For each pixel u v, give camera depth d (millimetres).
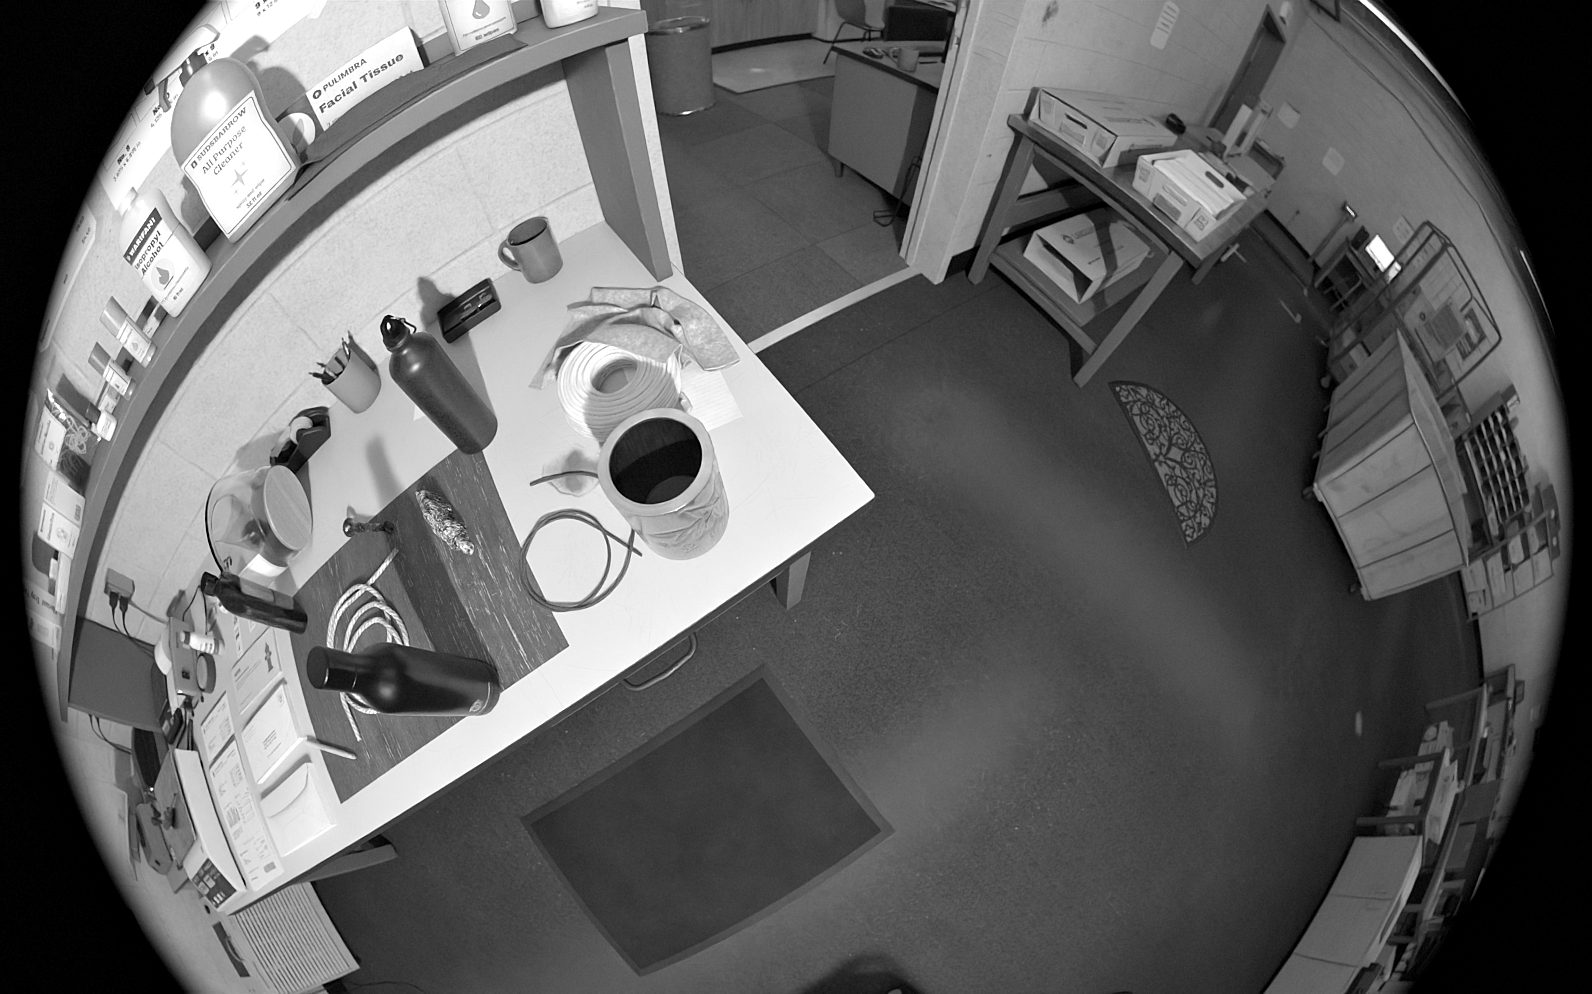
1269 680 1243
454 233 594
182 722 333
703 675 1259
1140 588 1380
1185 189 881
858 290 1773
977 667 1287
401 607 511
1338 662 1245
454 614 514
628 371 650
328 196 362
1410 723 1020
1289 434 1705
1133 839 1069
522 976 846
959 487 1486
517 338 674
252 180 155
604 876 1020
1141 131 956
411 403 628
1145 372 1731
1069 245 1484
